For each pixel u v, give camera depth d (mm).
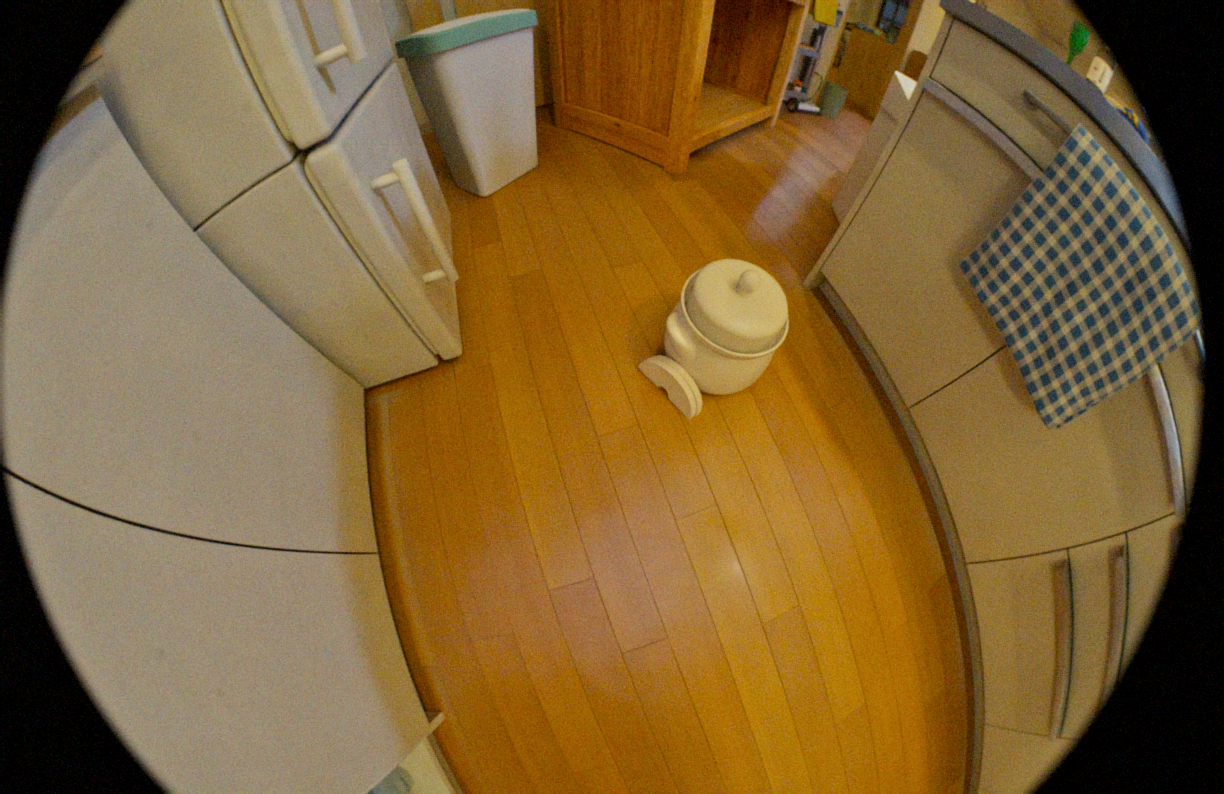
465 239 955
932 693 339
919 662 397
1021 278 240
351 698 245
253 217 271
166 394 165
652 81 871
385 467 648
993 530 360
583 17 787
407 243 490
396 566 555
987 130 213
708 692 449
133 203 99
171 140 118
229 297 281
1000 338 340
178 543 133
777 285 570
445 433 686
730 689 448
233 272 310
